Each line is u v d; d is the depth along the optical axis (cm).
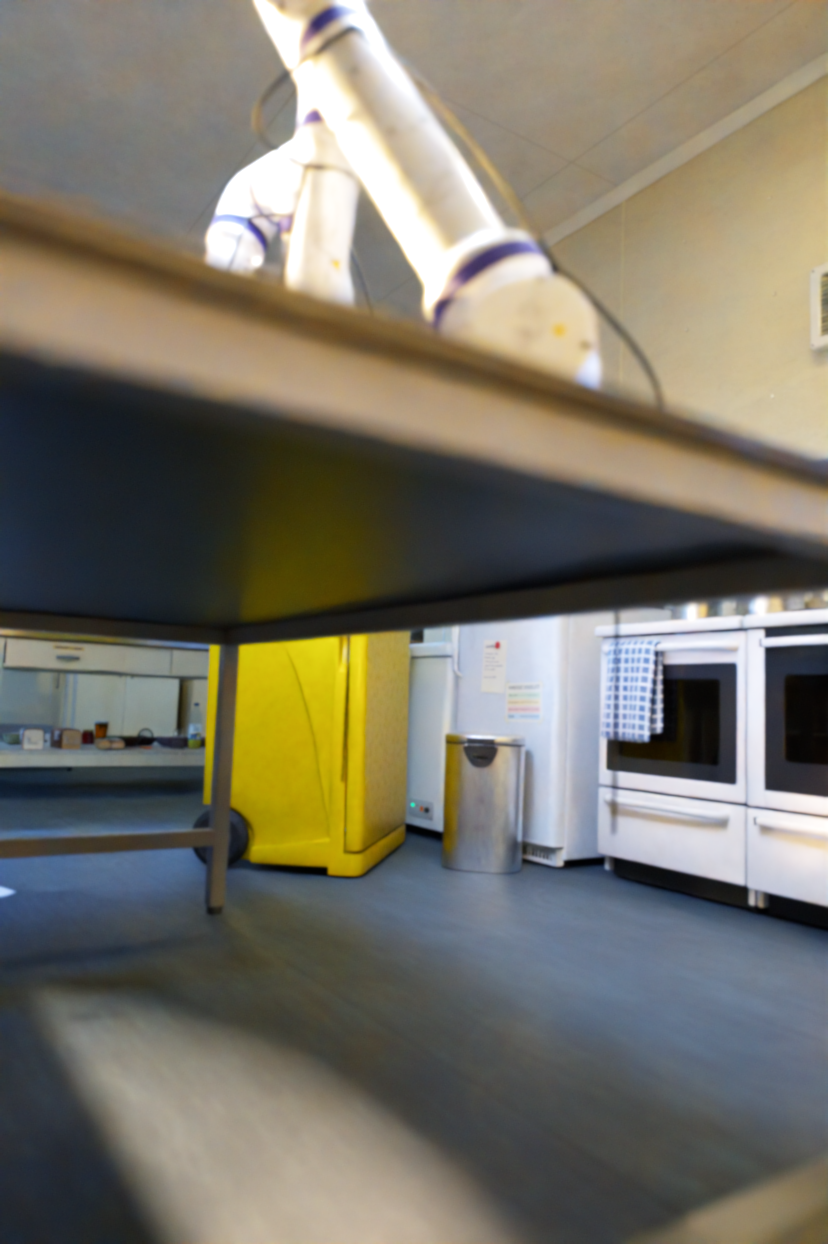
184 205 426.9
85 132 374.2
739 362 338.9
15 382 51.7
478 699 350.7
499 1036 150.8
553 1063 140.2
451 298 103.5
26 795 467.6
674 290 370.0
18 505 86.2
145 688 710.6
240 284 39.8
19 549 113.3
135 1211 95.7
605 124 356.1
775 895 248.0
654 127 356.8
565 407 52.3
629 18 301.3
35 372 38.5
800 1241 60.9
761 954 209.7
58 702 677.0
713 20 300.8
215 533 96.9
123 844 215.2
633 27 305.2
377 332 44.0
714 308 351.4
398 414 45.6
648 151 372.2
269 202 164.9
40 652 479.6
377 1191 101.4
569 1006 167.5
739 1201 62.9
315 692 289.5
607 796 291.3
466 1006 165.2
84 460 68.5
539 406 51.3
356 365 44.3
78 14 309.1
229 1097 123.8
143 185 411.5
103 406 55.4
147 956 188.9
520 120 355.7
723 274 349.0
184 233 452.8
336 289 127.7
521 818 306.1
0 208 34.2
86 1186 100.1
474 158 381.5
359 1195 100.5
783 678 243.1
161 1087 126.1
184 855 310.0
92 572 132.4
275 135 371.2
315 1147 110.9
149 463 68.6
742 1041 152.9
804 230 319.6
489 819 300.4
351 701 285.4
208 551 109.1
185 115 360.7
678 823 270.8
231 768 232.0
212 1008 158.9
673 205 374.5
